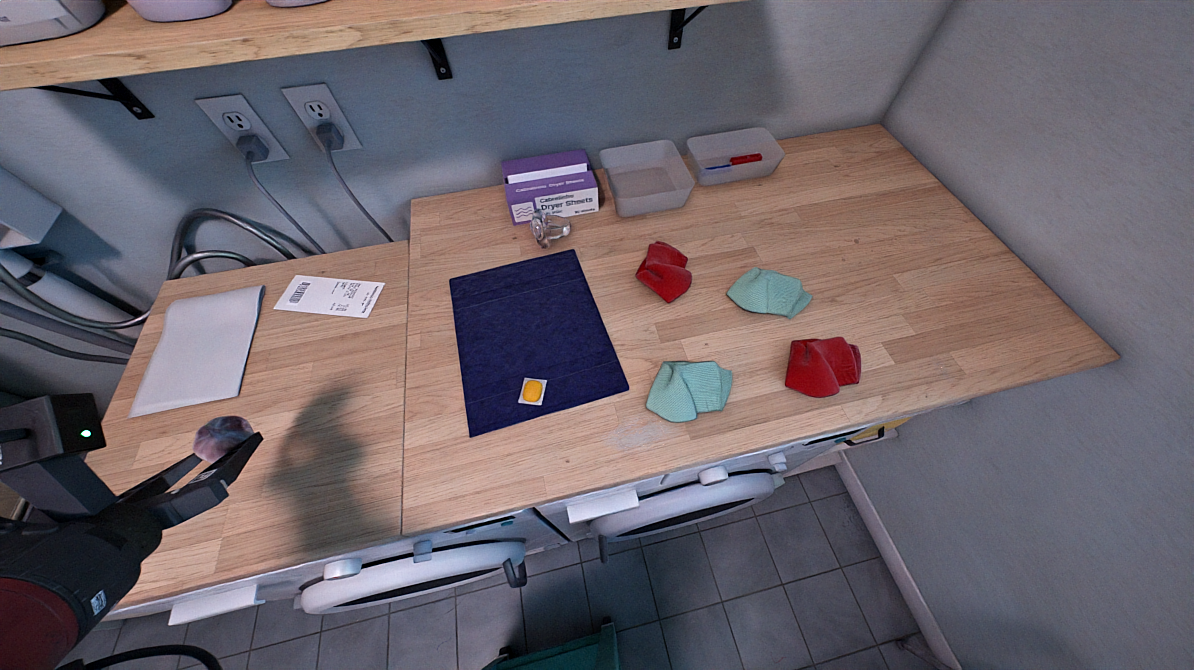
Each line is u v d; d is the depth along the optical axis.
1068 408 0.725
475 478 0.558
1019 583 0.877
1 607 0.238
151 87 0.609
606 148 0.872
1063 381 0.724
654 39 0.712
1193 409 0.579
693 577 1.264
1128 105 0.581
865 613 1.209
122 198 0.733
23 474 0.291
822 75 0.843
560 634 1.194
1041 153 0.689
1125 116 0.586
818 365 0.598
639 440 0.582
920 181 0.867
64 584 0.265
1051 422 0.756
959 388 0.616
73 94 0.596
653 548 1.308
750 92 0.838
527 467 0.565
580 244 0.786
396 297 0.726
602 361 0.646
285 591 0.771
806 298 0.703
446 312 0.707
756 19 0.722
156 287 0.908
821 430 0.586
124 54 0.397
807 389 0.602
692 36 0.722
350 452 0.580
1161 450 0.619
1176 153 0.547
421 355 0.662
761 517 1.351
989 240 0.774
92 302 0.847
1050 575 0.812
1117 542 0.695
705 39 0.731
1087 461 0.714
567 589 1.253
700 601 1.231
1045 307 0.692
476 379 0.633
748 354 0.653
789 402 0.609
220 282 0.751
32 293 0.703
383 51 0.637
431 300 0.721
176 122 0.654
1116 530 0.693
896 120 0.940
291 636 1.202
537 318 0.692
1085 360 0.638
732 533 1.327
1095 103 0.613
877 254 0.761
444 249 0.785
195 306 0.705
